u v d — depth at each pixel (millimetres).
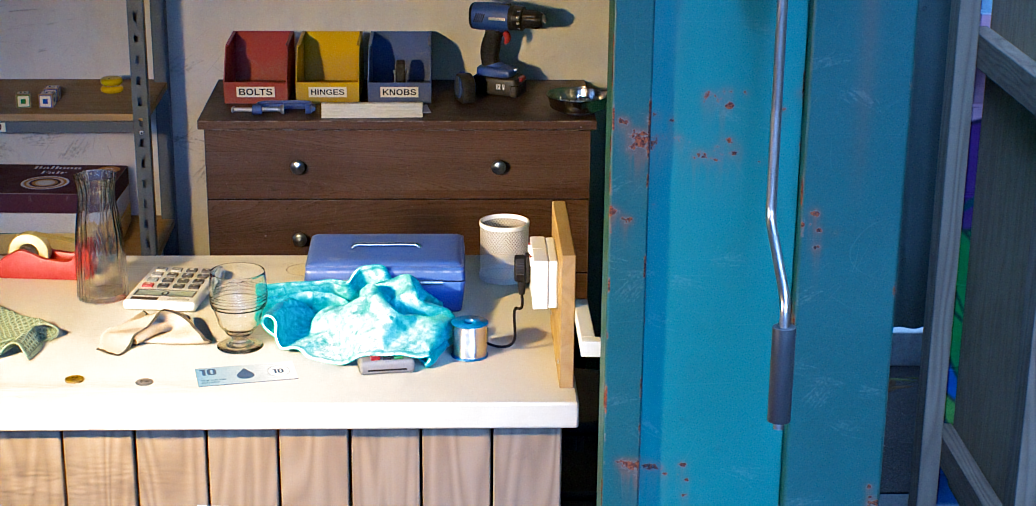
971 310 3979
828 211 2332
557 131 4321
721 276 2376
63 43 4626
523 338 2809
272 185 4339
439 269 2886
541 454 2630
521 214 4384
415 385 2630
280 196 4348
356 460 2627
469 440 2621
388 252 2933
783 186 2340
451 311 2809
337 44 4618
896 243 2349
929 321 3989
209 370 2673
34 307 2916
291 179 4336
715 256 2367
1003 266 3747
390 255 2919
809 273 2358
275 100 4375
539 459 2632
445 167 4340
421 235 3017
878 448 2441
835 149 2306
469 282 3049
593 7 4644
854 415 2424
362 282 2876
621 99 2280
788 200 2346
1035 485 3375
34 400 2566
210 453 2613
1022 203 3621
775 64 2192
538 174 4353
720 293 2383
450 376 2663
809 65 2274
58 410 2554
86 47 4631
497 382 2644
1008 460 3424
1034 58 3545
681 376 2419
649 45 2260
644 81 2274
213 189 4337
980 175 3909
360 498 2646
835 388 2410
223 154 4310
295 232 4378
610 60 2297
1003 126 3745
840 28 2256
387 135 4310
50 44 4625
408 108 4311
